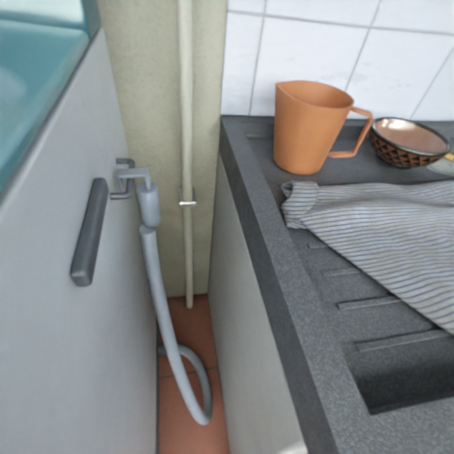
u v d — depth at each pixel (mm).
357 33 492
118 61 452
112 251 335
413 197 427
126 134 542
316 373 227
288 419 286
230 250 533
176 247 820
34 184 158
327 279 333
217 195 646
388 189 444
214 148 606
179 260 869
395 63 546
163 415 766
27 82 189
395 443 201
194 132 569
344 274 341
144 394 515
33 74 199
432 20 505
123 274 392
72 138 224
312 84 469
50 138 183
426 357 280
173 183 650
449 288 332
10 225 133
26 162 155
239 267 465
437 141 533
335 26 476
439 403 224
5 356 124
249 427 472
